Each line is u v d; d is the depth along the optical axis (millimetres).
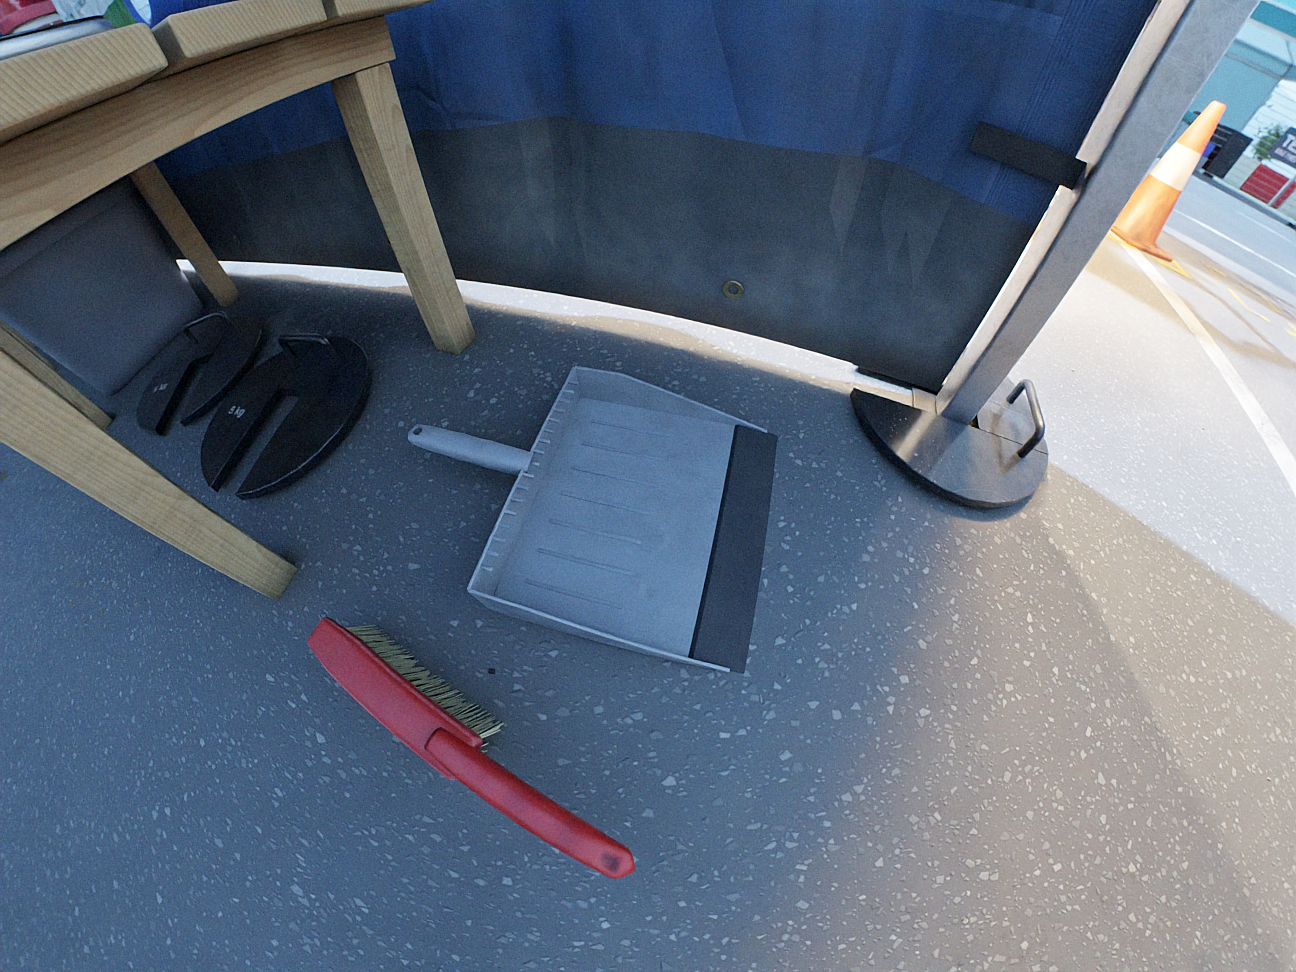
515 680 313
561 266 518
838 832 245
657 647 326
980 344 375
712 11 247
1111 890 183
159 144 145
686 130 337
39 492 398
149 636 300
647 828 253
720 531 378
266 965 165
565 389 418
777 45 248
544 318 558
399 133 308
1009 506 383
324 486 411
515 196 455
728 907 219
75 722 237
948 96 245
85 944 138
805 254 403
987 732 275
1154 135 162
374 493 407
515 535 374
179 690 276
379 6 187
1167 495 397
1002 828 229
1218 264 1045
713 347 522
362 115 272
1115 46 147
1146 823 205
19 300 326
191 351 539
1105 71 161
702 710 302
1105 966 152
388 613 339
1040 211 257
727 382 489
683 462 423
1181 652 284
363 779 260
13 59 60
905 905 208
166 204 460
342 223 557
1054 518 385
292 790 246
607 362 507
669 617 339
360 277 655
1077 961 159
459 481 416
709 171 361
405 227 370
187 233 516
